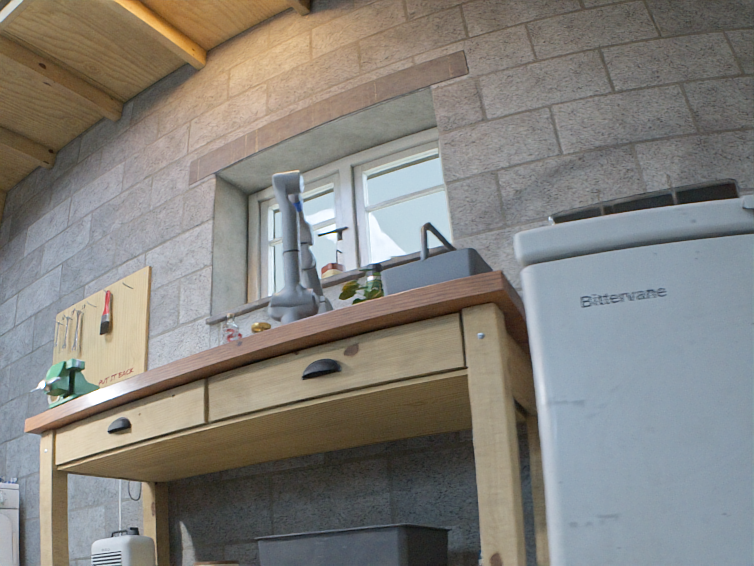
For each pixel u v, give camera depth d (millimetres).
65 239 2840
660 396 814
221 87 2319
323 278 2007
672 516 811
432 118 2019
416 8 1833
